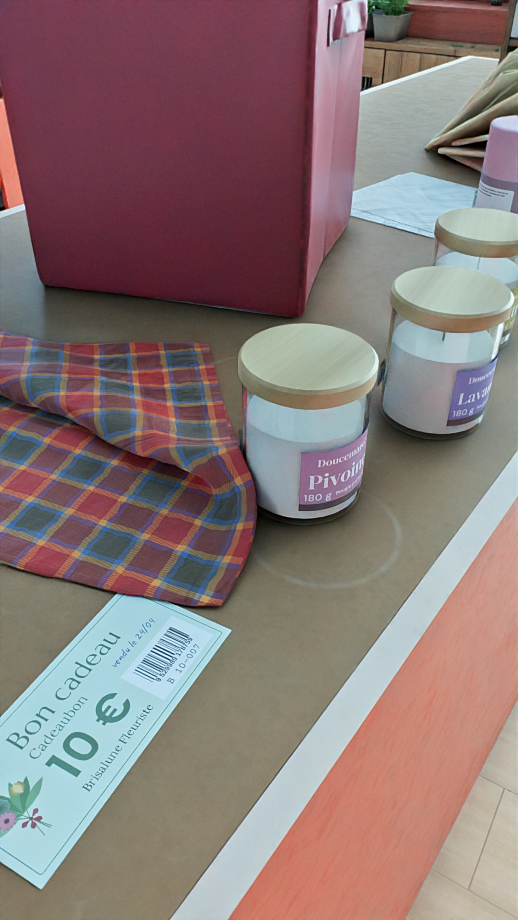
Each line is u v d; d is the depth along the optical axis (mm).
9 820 309
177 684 363
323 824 360
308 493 437
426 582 419
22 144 643
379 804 483
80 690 360
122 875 292
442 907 1107
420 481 492
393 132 1231
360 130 1240
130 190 643
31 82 608
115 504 468
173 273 682
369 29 4046
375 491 483
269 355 422
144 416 522
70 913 281
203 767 329
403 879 828
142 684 363
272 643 384
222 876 292
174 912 282
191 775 326
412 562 432
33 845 301
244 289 673
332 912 488
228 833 306
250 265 657
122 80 588
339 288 735
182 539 443
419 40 4017
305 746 337
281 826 308
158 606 403
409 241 838
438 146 1137
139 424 511
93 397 535
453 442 528
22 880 290
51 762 330
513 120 764
